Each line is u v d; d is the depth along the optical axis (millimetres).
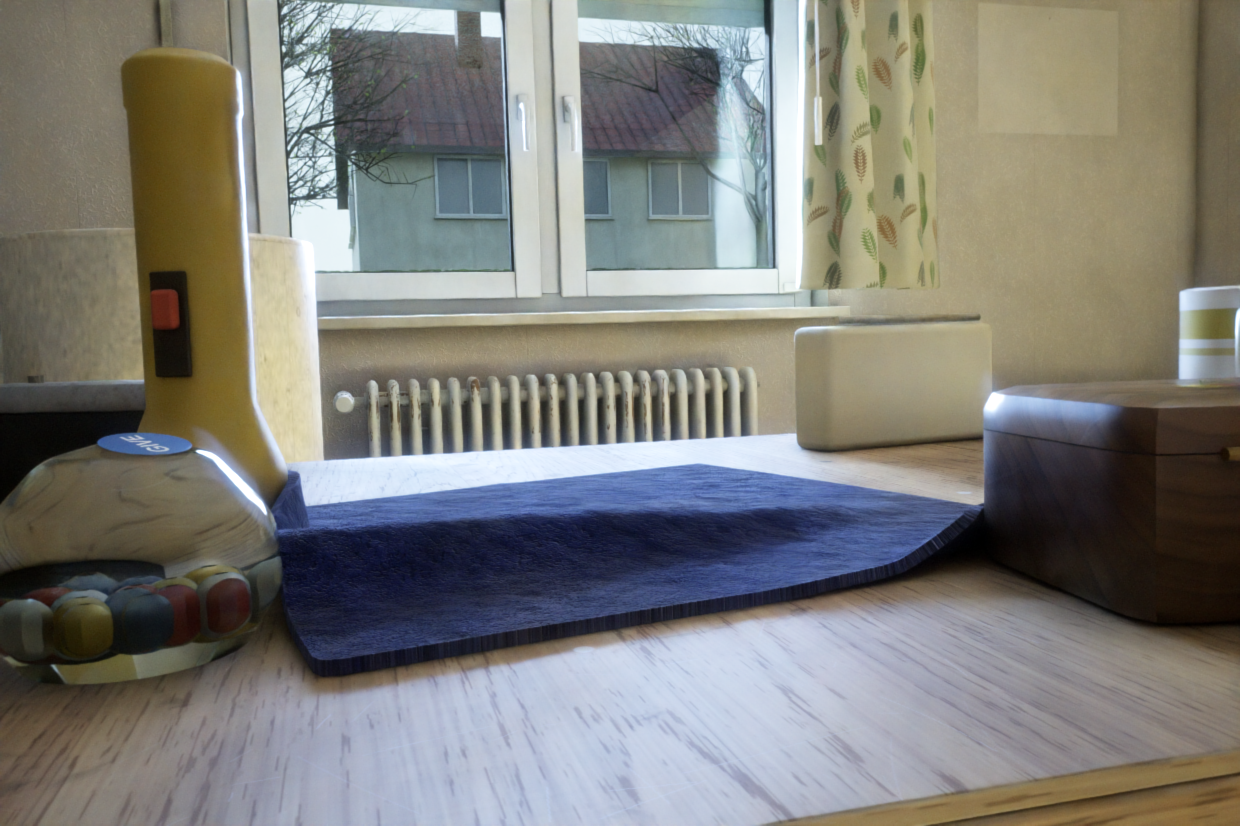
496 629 264
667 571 324
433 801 175
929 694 220
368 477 619
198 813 173
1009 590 305
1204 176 3235
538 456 706
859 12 2645
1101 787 180
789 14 2944
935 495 486
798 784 177
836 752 190
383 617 279
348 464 692
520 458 697
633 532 352
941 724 203
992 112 3054
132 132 359
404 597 298
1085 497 283
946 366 715
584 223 2822
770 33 2964
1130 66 3175
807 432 693
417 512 456
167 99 353
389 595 298
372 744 201
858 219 2674
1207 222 3231
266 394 880
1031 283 3125
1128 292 3222
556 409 2593
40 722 219
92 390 523
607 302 2870
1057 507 297
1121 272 3211
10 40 2351
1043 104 3099
